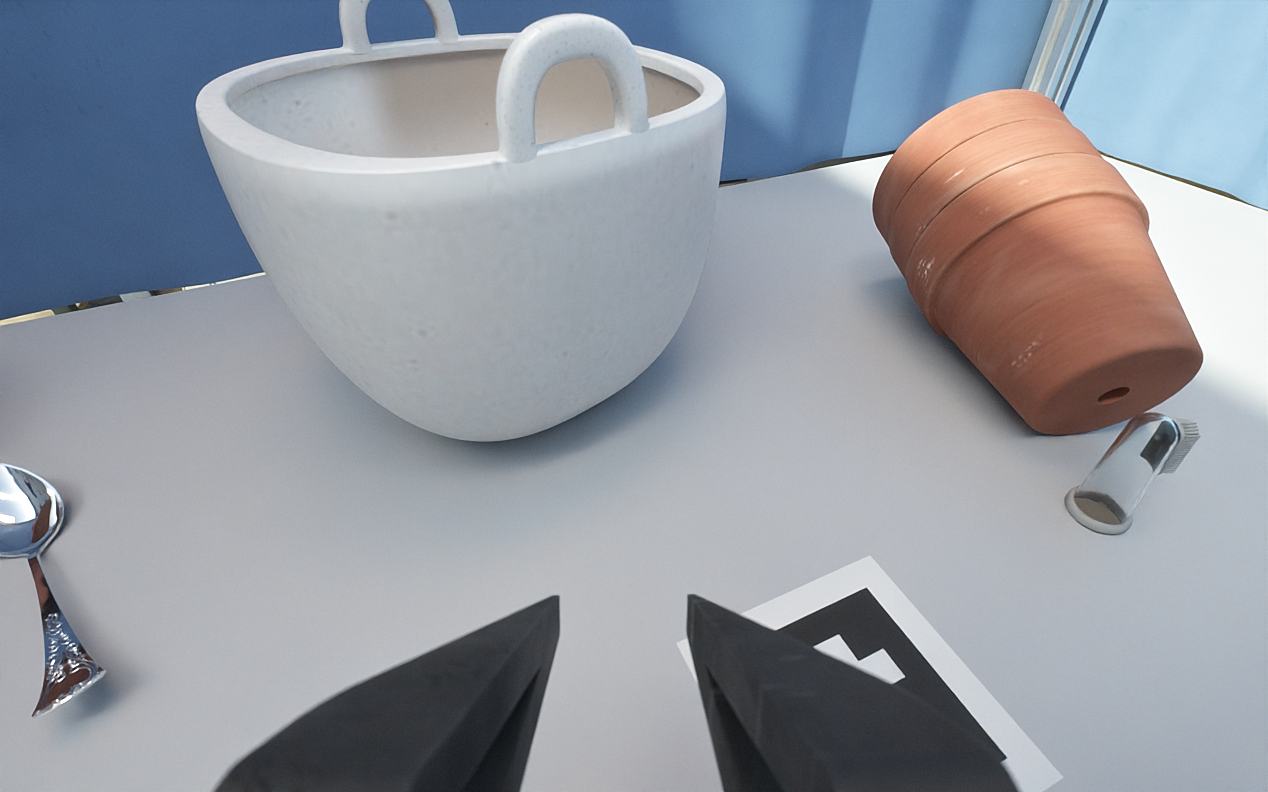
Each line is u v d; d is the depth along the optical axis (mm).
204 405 322
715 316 385
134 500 273
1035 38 606
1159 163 566
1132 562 246
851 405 320
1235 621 227
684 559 248
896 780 63
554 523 262
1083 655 217
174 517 266
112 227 383
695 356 353
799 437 302
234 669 215
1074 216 274
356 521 264
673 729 199
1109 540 254
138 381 338
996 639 222
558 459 291
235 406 321
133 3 327
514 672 100
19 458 293
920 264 323
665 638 223
